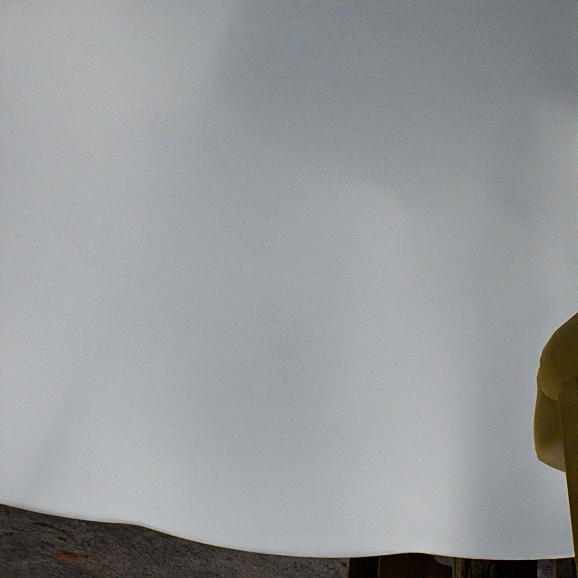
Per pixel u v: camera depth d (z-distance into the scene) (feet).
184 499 0.864
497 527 0.846
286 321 0.695
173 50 0.551
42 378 0.766
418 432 0.767
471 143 0.575
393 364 0.715
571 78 0.539
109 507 0.885
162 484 0.852
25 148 0.610
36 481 0.868
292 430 0.781
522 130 0.565
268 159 0.597
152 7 0.534
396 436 0.773
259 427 0.782
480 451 0.775
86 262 0.674
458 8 0.517
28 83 0.576
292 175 0.604
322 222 0.628
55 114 0.590
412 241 0.631
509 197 0.599
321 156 0.592
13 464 0.853
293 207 0.622
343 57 0.544
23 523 8.768
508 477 0.795
